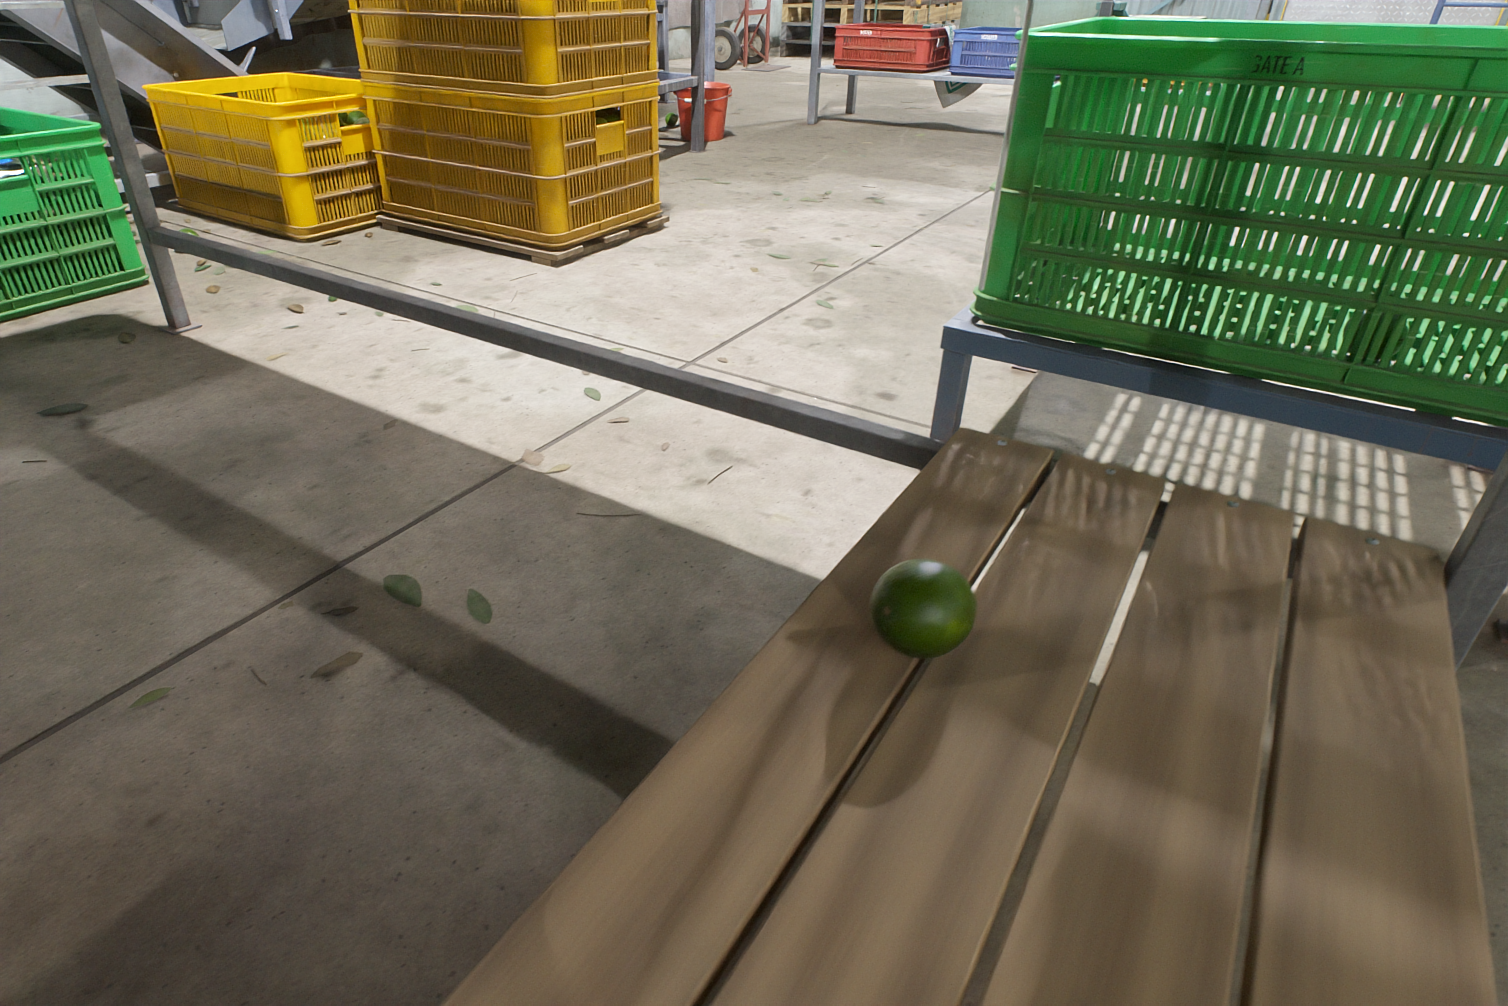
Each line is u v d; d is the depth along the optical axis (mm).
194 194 2291
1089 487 704
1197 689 506
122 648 839
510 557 970
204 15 2714
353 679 803
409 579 932
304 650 837
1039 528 652
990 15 7335
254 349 1502
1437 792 442
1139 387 941
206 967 570
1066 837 419
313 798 687
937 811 432
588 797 688
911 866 405
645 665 819
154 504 1065
